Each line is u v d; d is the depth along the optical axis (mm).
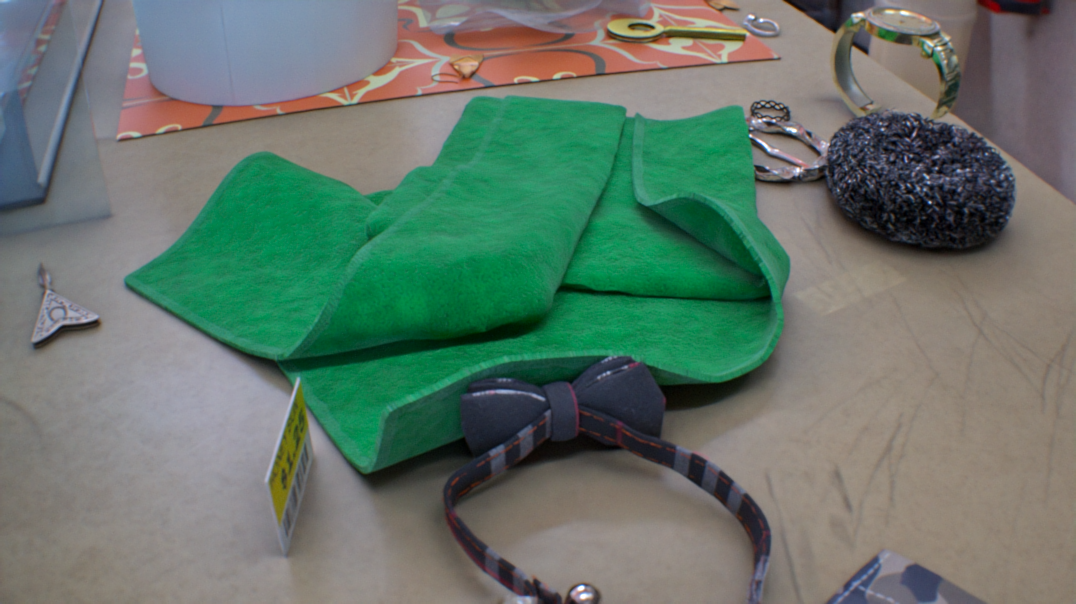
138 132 479
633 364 289
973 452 298
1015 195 401
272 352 323
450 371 326
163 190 431
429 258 333
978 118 2416
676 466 286
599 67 548
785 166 445
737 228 344
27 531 262
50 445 292
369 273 323
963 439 303
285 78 499
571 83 532
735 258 363
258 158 404
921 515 276
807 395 322
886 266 388
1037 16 2125
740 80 542
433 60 554
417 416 271
